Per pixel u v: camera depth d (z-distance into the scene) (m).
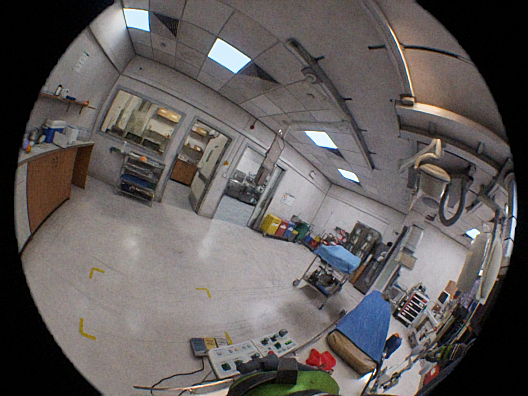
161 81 2.049
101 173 2.013
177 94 2.355
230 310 1.504
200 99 2.703
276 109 2.654
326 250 2.515
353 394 0.223
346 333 0.679
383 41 0.426
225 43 1.176
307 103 1.981
